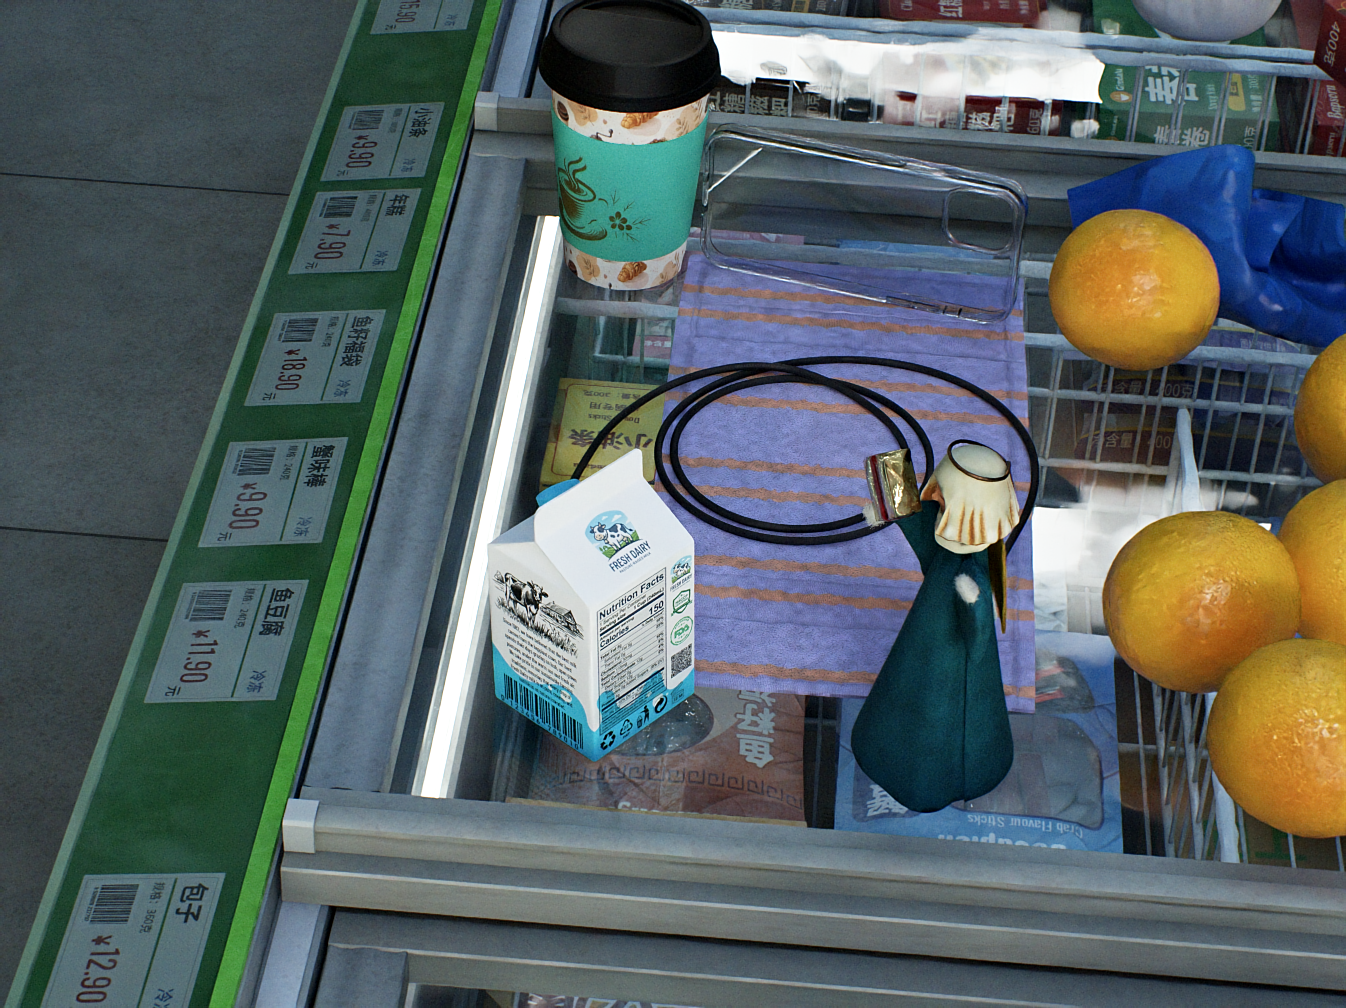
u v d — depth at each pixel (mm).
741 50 1912
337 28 3369
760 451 1346
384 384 1372
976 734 1151
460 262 1466
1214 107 1918
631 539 1145
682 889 1118
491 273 1459
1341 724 1108
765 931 1118
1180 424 1608
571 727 1172
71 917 1105
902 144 1557
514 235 1511
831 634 1243
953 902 1117
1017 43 1831
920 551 1149
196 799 1153
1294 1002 1118
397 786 1222
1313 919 1108
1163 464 1739
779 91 1924
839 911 1111
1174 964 1112
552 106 1415
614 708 1165
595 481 1139
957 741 1151
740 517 1299
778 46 1906
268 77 3272
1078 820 1469
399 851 1124
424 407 1365
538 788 1482
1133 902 1110
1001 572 1102
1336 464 1301
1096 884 1106
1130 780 1830
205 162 3120
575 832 1118
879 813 1471
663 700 1190
